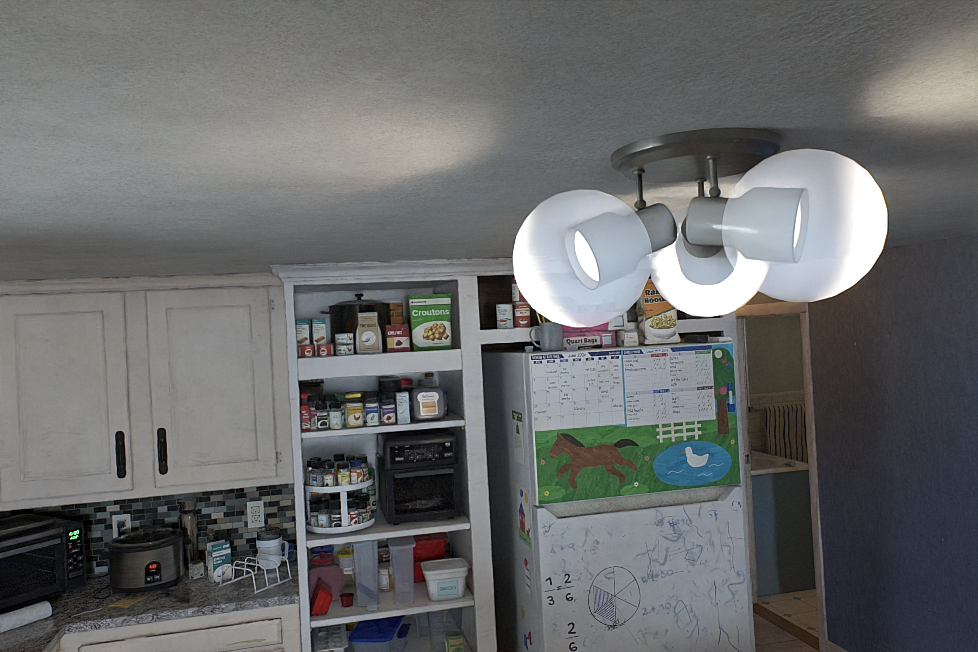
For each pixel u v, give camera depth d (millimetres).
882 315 3679
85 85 862
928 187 1897
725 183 1687
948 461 3349
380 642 3166
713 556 3002
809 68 935
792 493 5209
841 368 3973
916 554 3552
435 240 2421
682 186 1695
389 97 959
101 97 905
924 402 3460
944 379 3347
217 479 3126
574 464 2878
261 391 3172
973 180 1830
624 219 1213
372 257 2827
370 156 1263
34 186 1360
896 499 3653
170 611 2792
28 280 2965
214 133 1080
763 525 5154
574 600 2867
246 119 1021
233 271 3082
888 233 2956
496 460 3404
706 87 988
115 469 3040
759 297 4641
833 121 1198
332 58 817
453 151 1258
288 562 3318
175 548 3077
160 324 3088
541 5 712
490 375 3434
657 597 2944
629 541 2922
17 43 739
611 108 1059
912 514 3562
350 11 703
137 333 3087
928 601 3499
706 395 3006
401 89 931
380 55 816
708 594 2993
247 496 3467
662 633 2946
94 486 3021
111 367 3044
